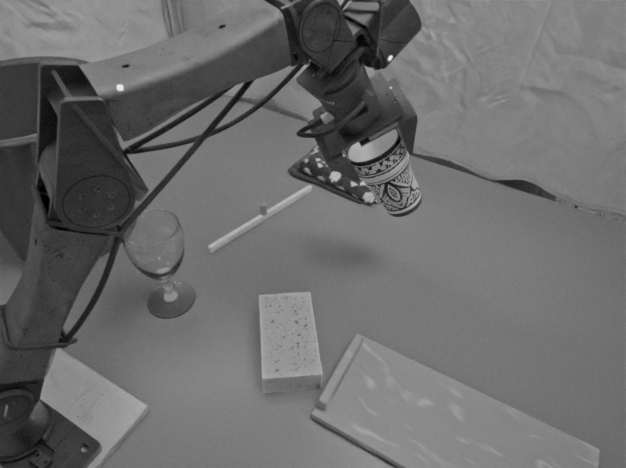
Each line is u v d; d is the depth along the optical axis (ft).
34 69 2.553
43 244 1.319
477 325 2.387
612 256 2.783
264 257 2.692
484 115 3.097
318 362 2.057
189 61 1.234
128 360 2.183
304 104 3.809
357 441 1.912
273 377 1.999
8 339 1.467
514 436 1.938
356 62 1.573
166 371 2.147
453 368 2.202
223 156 3.428
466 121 3.217
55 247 1.322
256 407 2.034
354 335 2.210
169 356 2.204
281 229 2.870
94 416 1.941
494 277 2.632
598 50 2.607
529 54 2.724
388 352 2.209
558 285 2.603
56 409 1.959
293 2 1.304
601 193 3.013
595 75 2.672
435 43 2.978
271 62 1.363
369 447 1.890
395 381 2.100
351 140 1.858
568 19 2.569
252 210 2.993
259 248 2.744
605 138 2.804
